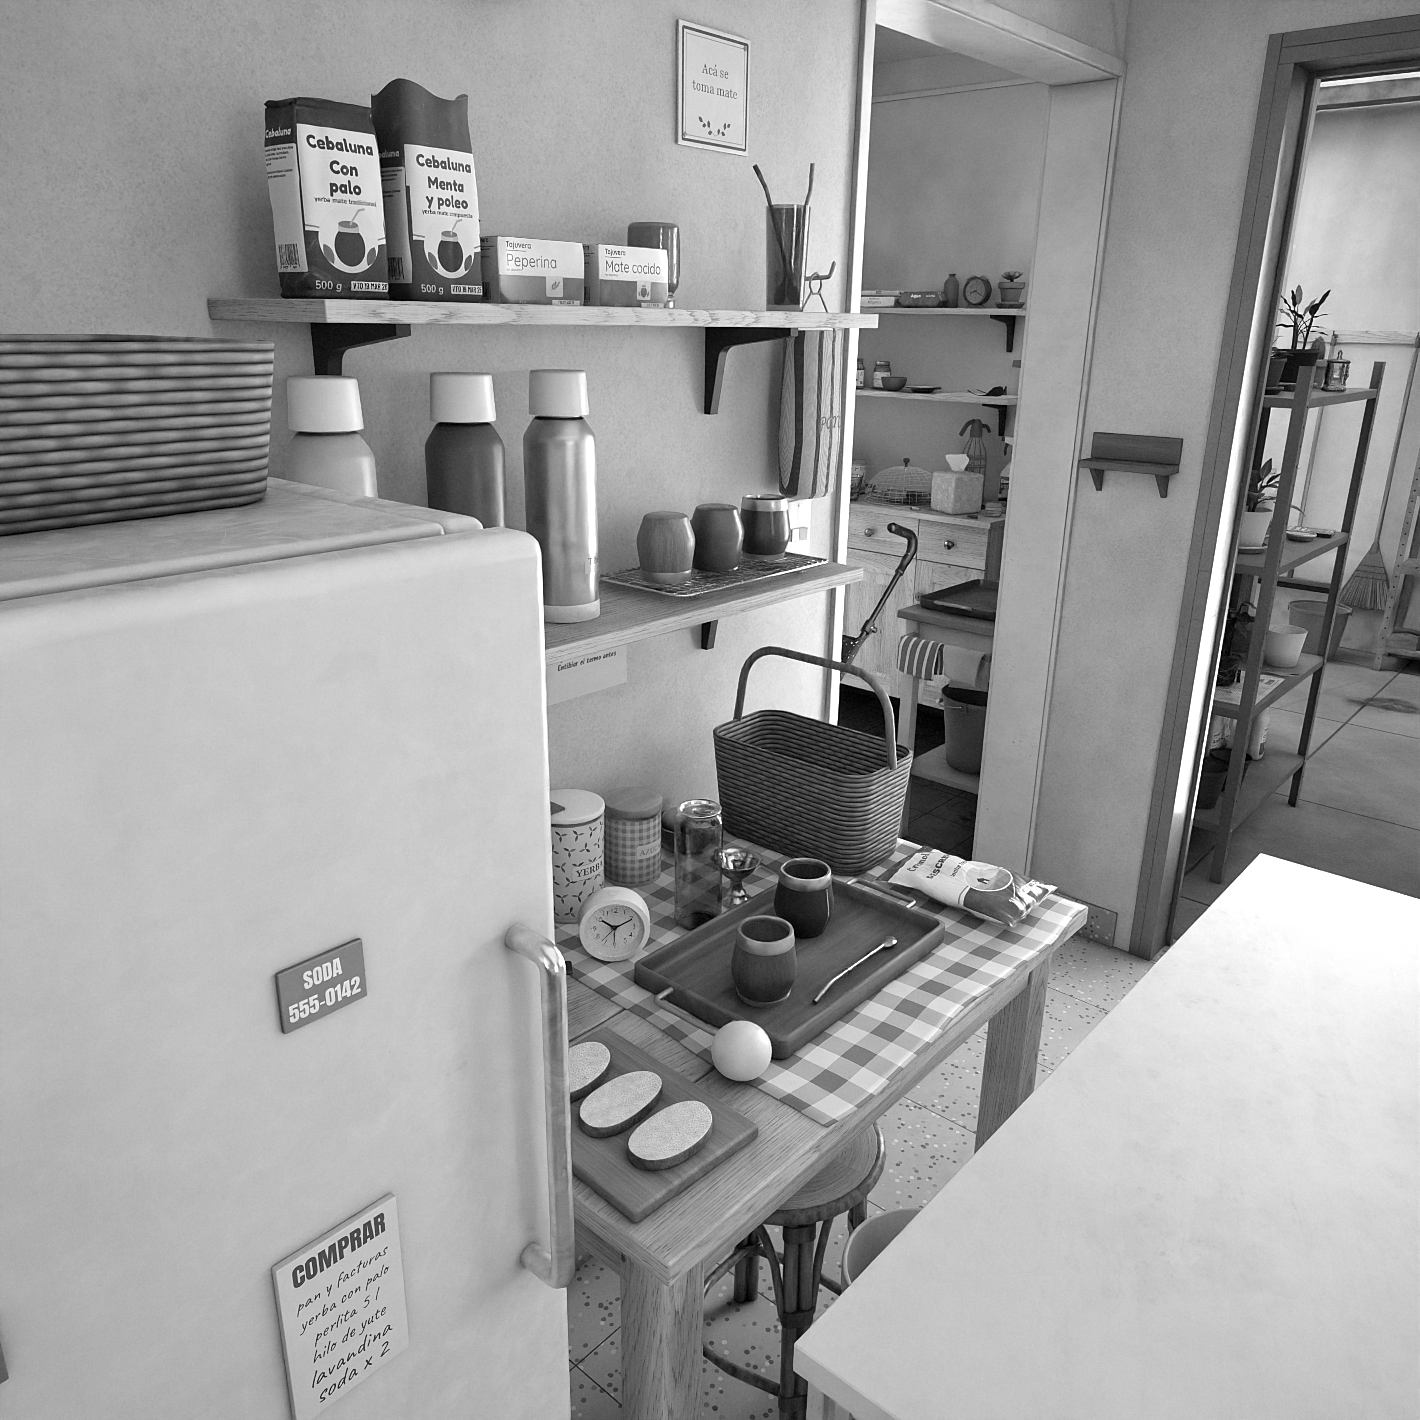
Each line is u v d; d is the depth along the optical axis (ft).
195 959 1.995
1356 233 17.641
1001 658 9.778
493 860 2.479
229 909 2.023
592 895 4.754
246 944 2.065
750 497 5.624
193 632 1.860
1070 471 8.985
